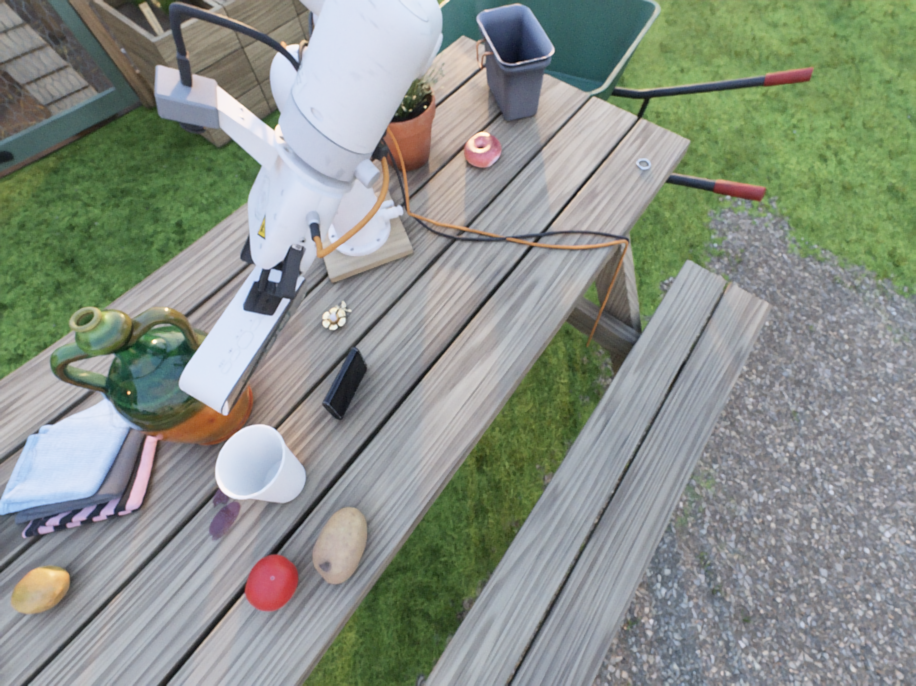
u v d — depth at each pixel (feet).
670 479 3.051
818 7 8.596
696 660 3.790
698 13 8.660
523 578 2.778
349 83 1.000
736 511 4.346
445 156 3.179
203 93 1.007
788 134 6.959
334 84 1.004
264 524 2.020
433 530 4.304
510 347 2.435
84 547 1.992
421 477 2.111
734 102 7.364
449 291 2.618
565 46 5.577
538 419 4.822
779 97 7.393
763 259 5.812
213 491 2.109
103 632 1.842
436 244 2.790
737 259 5.803
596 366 5.112
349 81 0.997
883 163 6.597
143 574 1.935
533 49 3.188
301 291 1.591
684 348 3.532
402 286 2.640
